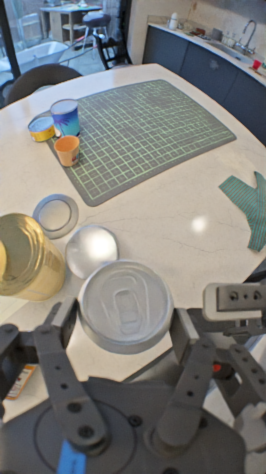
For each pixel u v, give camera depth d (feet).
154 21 4.110
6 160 1.598
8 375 0.233
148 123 1.884
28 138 1.703
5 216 0.954
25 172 1.571
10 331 0.259
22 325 1.199
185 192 1.655
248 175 1.835
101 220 1.499
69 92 2.011
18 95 2.688
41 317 1.238
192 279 1.432
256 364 0.245
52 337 0.276
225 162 1.843
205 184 1.711
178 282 1.415
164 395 0.202
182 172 1.722
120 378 1.165
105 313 0.385
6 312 1.208
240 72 3.495
